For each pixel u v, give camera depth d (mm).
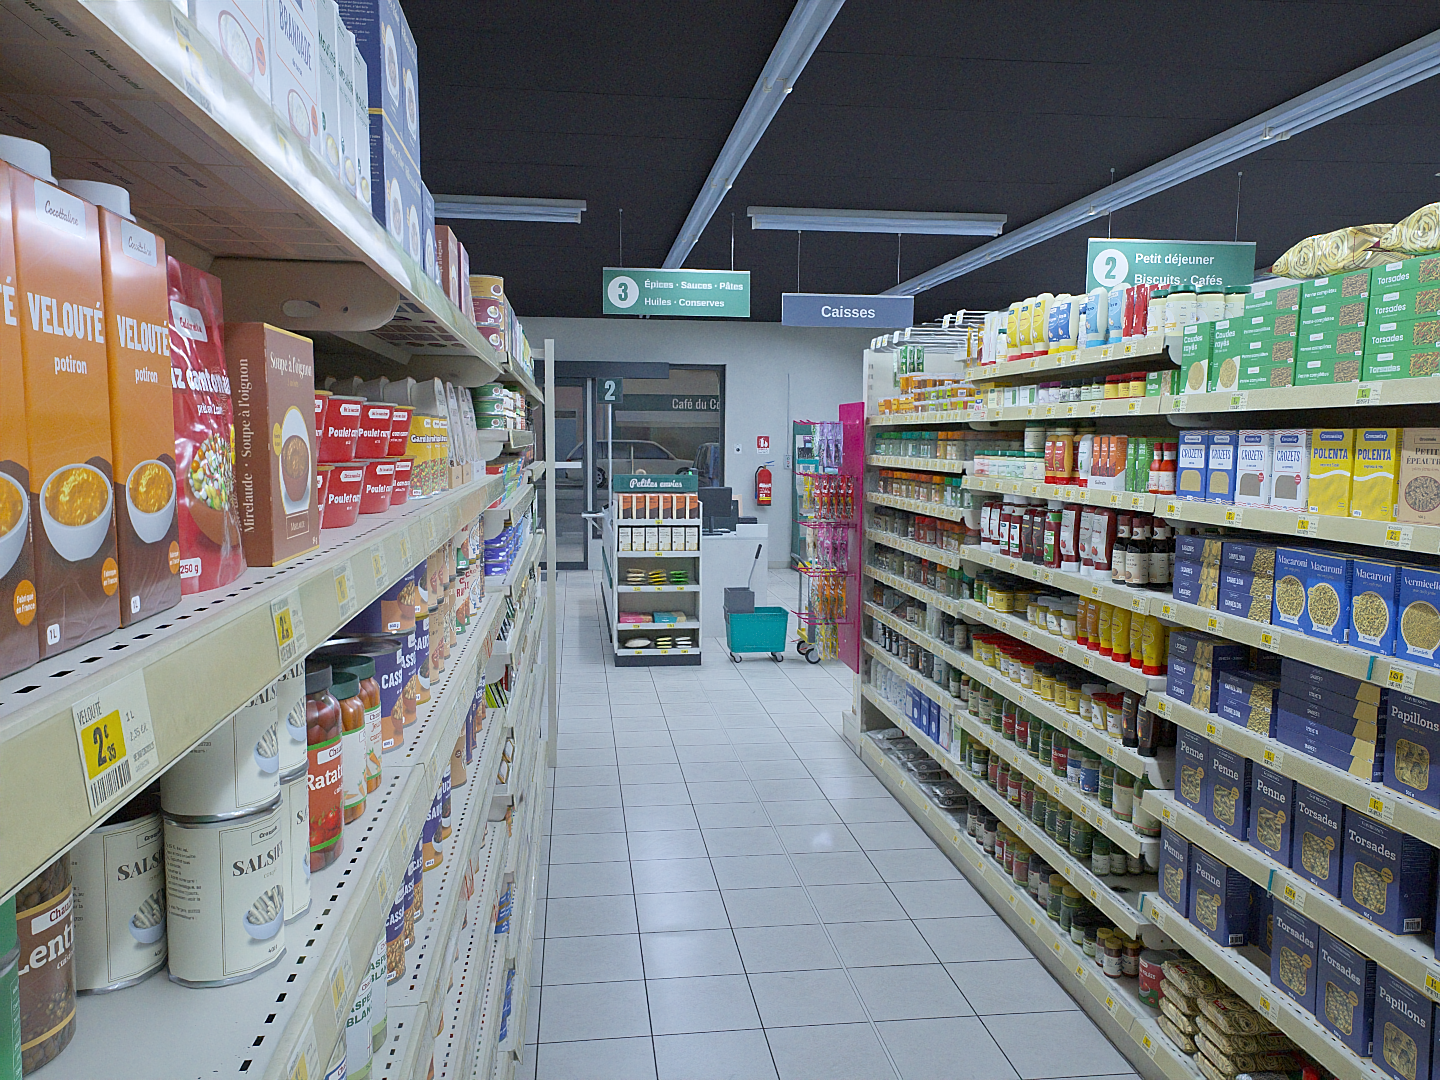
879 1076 2746
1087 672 3355
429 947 1350
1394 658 1953
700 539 7509
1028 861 3565
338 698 996
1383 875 1974
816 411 13141
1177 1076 2580
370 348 1982
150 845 726
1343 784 2025
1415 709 1905
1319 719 2144
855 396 13185
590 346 12716
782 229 7192
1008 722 3646
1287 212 6661
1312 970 2179
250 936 725
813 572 5416
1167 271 5652
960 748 4101
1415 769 1913
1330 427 2685
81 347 454
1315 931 2168
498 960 2449
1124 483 2899
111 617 480
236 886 717
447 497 1553
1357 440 2036
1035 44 3830
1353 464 2055
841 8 3513
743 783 5023
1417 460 1892
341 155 955
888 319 7362
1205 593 2517
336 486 1019
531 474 3804
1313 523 2096
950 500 4200
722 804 4735
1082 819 3174
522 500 3025
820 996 3127
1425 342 1868
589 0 3464
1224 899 2447
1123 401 2807
